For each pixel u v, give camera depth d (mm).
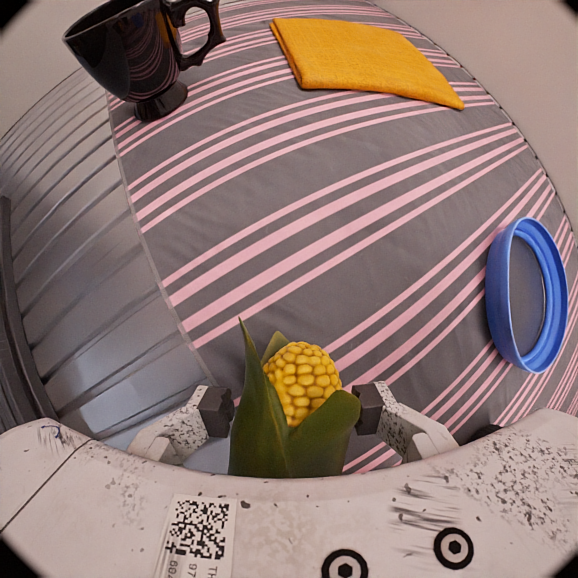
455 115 196
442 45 227
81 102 157
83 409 125
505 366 162
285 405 69
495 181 188
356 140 172
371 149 172
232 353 145
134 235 148
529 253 178
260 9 203
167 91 140
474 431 152
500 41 137
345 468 140
